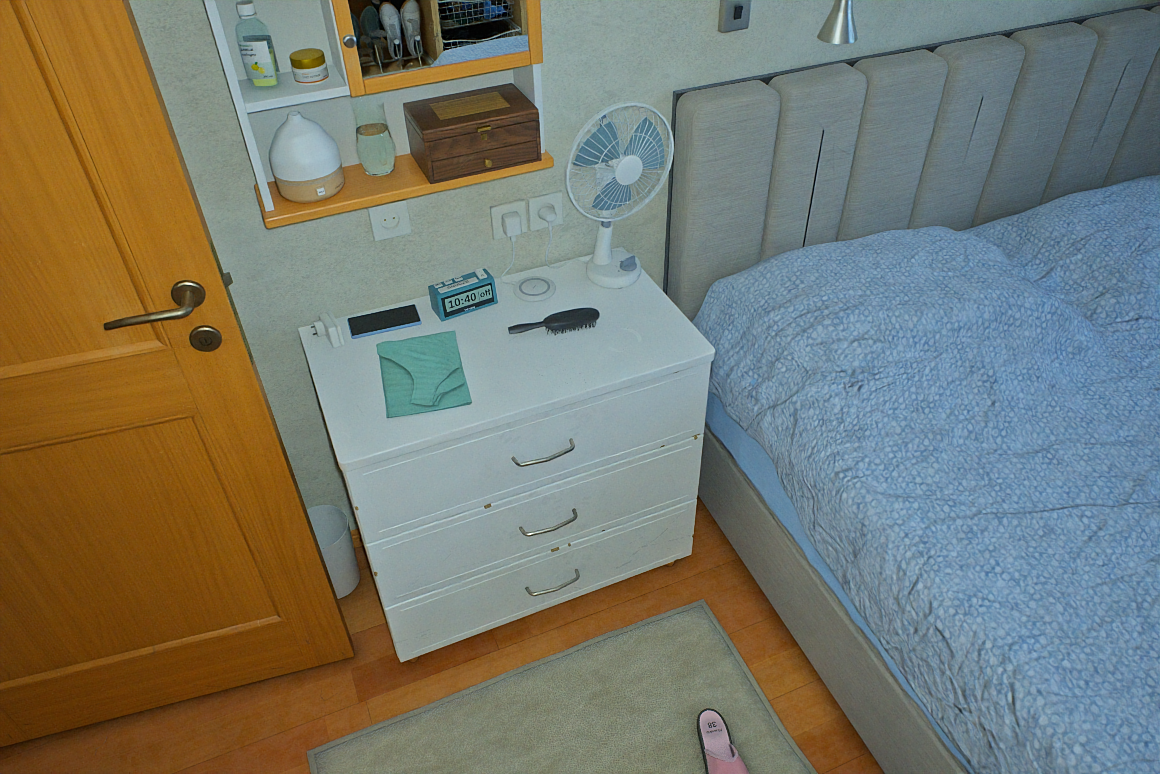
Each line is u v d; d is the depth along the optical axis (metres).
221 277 1.385
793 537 1.905
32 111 1.158
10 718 1.899
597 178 1.856
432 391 1.683
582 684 2.036
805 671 2.050
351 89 1.483
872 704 1.798
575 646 2.115
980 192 2.303
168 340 1.420
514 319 1.876
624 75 1.839
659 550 2.151
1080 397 1.799
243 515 1.712
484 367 1.753
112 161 1.219
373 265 1.877
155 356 1.434
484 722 1.970
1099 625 1.388
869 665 1.768
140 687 1.955
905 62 1.988
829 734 1.930
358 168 1.698
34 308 1.332
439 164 1.619
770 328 1.873
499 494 1.788
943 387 1.762
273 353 1.911
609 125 1.898
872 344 1.777
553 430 1.735
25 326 1.346
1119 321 1.952
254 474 1.653
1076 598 1.429
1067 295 2.040
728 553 2.323
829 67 1.972
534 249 2.019
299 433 2.073
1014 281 1.903
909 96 2.013
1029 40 2.082
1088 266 2.055
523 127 1.641
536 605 2.084
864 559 1.610
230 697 2.042
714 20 1.844
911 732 1.680
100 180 1.239
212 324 1.425
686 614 2.175
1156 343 1.925
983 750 1.407
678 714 1.971
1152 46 2.198
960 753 1.483
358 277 1.880
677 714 1.972
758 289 1.956
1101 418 1.754
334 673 2.082
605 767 1.883
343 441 1.599
